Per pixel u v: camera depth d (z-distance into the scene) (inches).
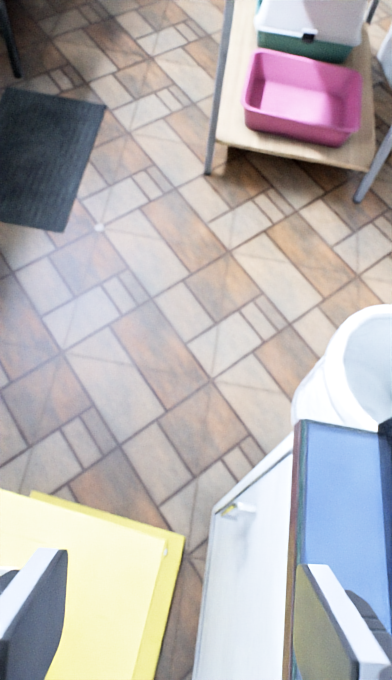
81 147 73.60
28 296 61.23
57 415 54.56
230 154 76.05
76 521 22.40
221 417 56.14
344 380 24.03
